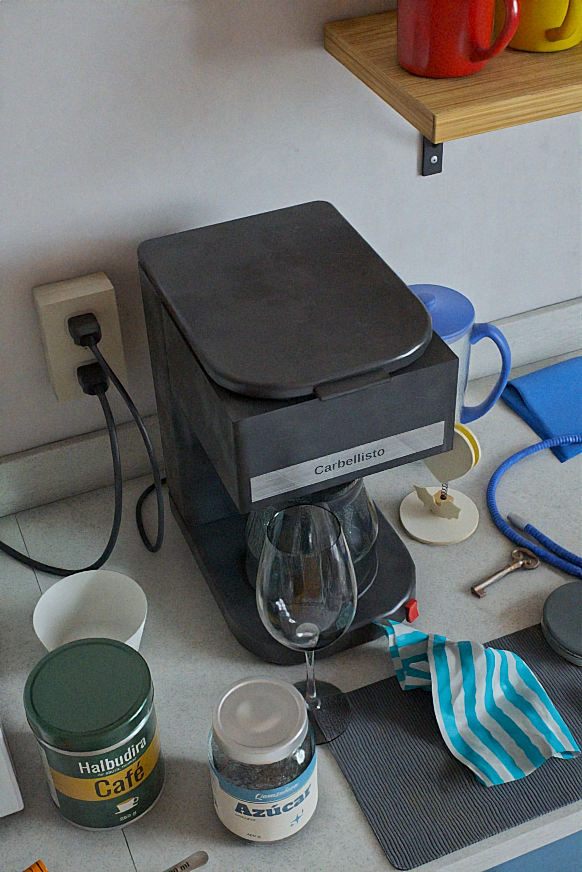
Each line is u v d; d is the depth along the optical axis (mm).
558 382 1386
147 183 1115
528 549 1194
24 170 1060
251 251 1035
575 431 1330
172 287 994
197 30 1046
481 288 1358
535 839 971
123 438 1264
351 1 1086
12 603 1168
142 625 1073
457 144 1227
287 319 952
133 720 906
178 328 979
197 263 1022
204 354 921
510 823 961
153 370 1127
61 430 1246
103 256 1143
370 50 1033
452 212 1277
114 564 1204
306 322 948
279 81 1106
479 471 1295
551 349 1440
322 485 960
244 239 1051
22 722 1058
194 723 1051
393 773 1001
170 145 1101
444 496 1234
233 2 1043
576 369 1400
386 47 1037
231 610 1105
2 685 1090
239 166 1142
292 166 1165
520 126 1244
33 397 1208
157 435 1280
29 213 1086
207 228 1068
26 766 1022
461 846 947
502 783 990
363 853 949
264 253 1032
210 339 935
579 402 1370
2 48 989
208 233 1061
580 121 1271
